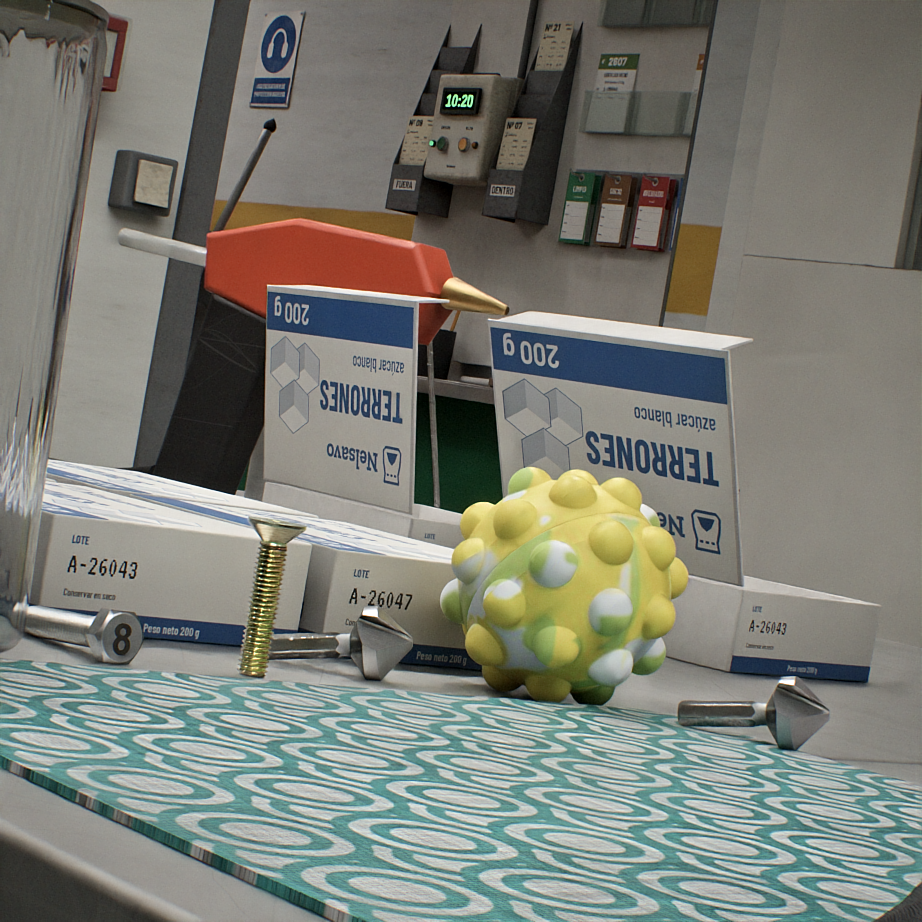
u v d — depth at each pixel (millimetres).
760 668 881
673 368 867
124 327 3225
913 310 3621
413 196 4764
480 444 4665
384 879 375
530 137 4536
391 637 658
